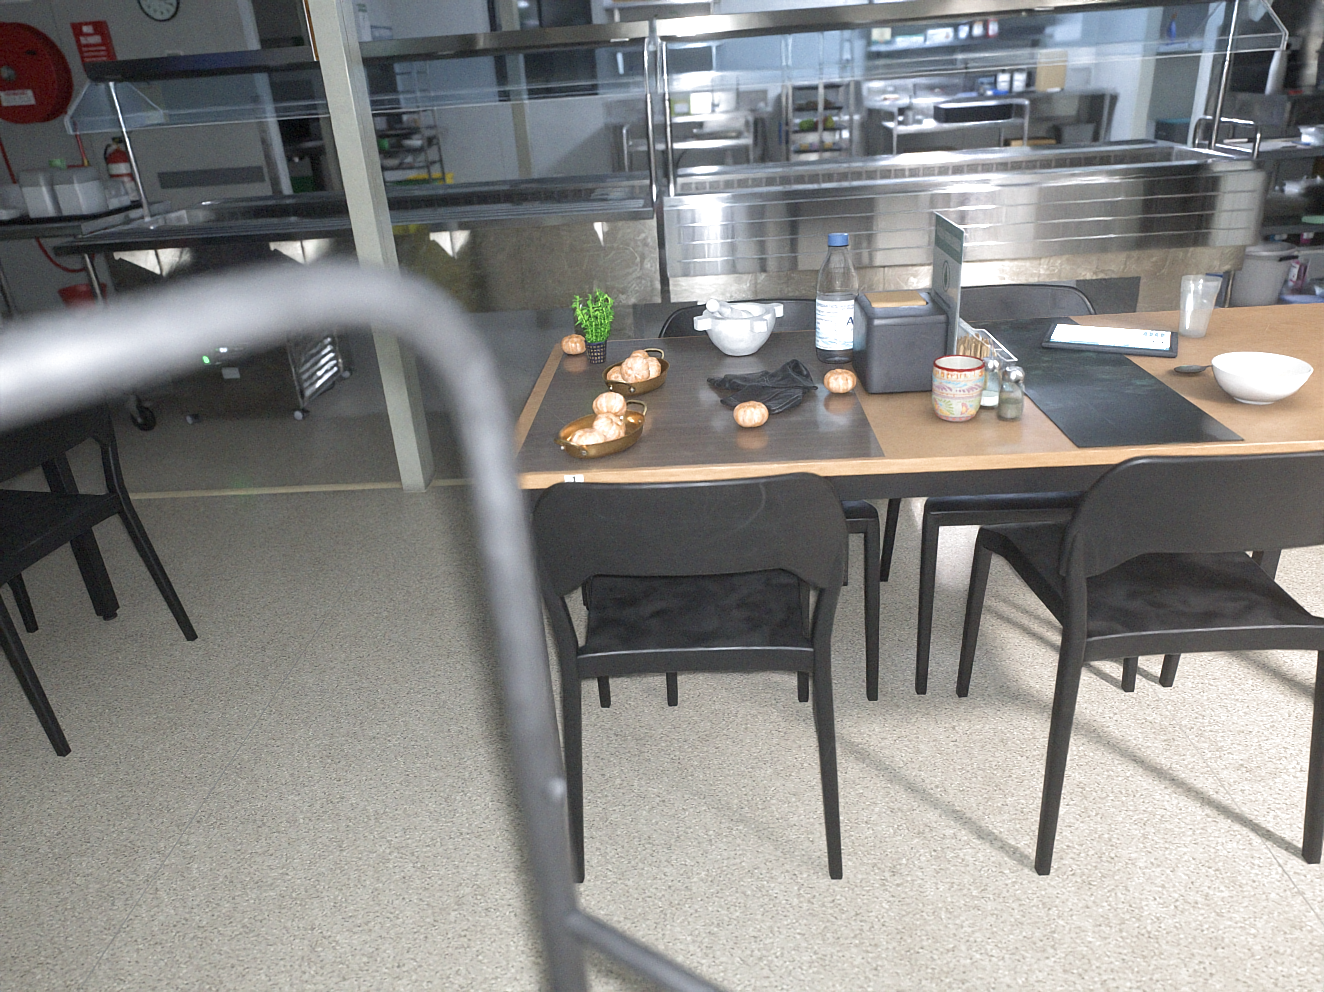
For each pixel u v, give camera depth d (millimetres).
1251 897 1573
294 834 1852
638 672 1570
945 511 1965
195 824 1895
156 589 2810
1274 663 2138
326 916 1664
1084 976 1462
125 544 3108
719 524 1363
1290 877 1604
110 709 2272
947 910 1589
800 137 7821
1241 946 1491
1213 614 1539
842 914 1596
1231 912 1549
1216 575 1652
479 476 509
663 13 8103
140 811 1940
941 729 2008
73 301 5968
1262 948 1486
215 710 2240
